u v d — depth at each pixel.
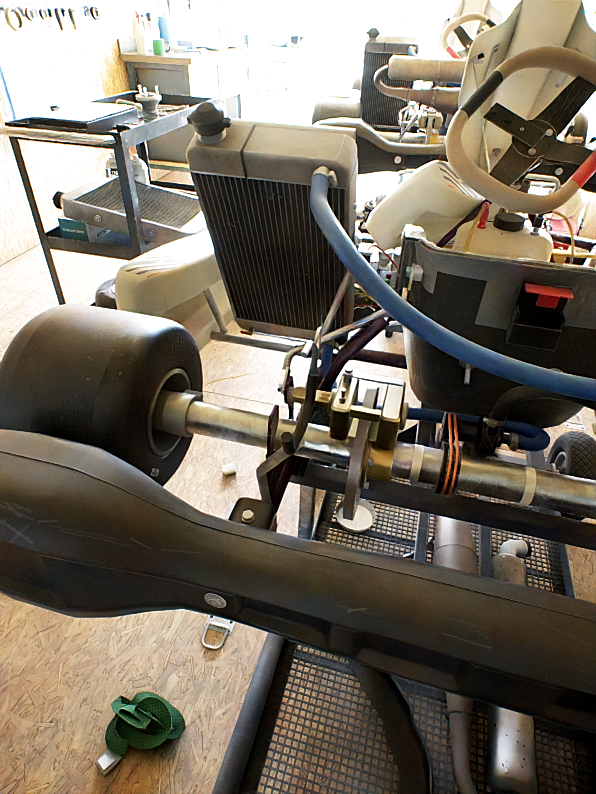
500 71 0.946
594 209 2.896
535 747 0.911
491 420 0.719
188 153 0.711
